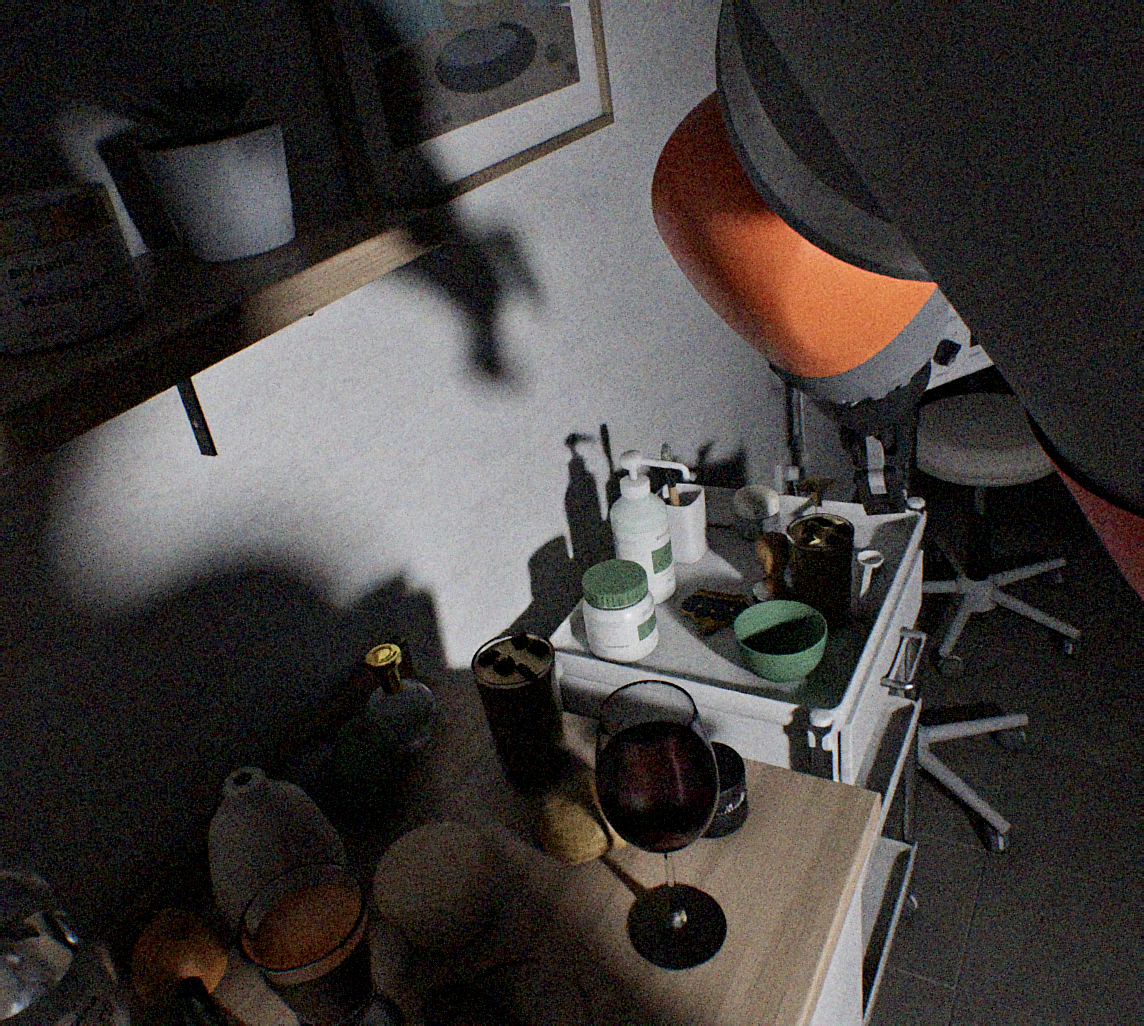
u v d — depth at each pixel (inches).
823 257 15.45
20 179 26.76
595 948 30.32
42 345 22.04
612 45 53.75
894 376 20.24
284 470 36.40
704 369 70.52
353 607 40.63
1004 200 3.19
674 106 61.30
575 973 29.68
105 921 31.57
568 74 49.44
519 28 45.34
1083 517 106.92
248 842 29.66
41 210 21.06
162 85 30.17
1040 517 108.18
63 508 28.96
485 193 45.23
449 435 44.99
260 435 35.20
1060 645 89.92
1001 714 83.62
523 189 47.88
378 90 37.79
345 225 29.24
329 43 34.88
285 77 34.30
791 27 3.64
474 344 45.85
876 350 18.42
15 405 19.24
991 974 63.93
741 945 29.66
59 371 20.76
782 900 30.80
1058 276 3.25
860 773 55.99
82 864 30.91
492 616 49.92
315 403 37.38
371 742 35.19
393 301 40.57
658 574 49.90
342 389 38.57
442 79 41.00
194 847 33.87
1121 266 3.00
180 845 33.98
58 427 19.87
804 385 20.93
